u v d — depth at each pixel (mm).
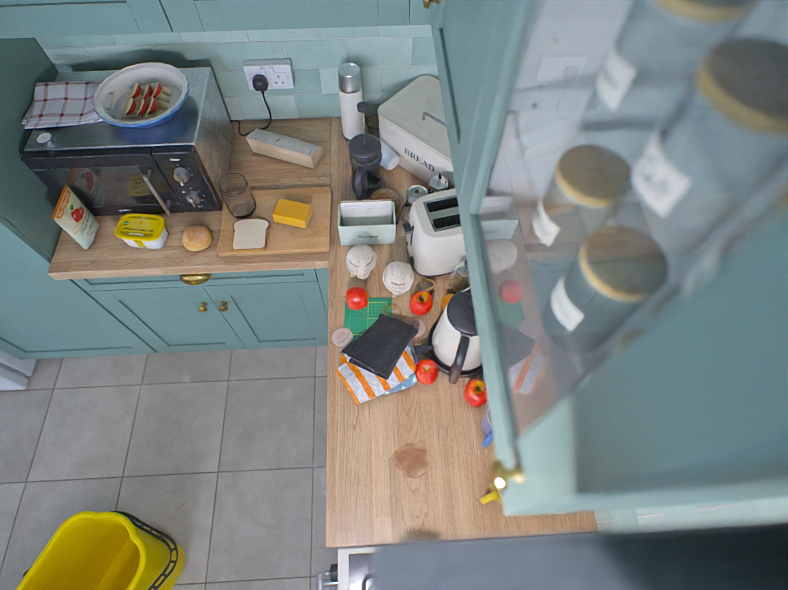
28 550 1829
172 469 1978
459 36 788
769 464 236
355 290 1281
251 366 2200
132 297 1618
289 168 1585
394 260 1412
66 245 1430
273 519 1890
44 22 1026
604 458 316
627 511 929
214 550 1835
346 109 1520
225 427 2064
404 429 1173
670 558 301
